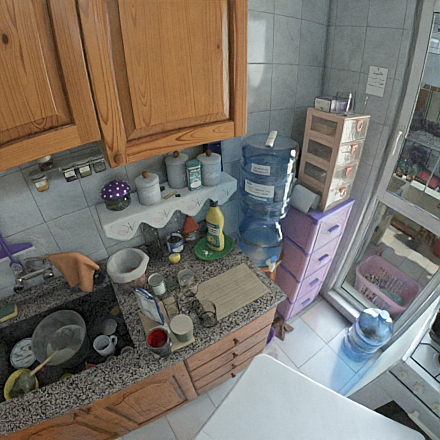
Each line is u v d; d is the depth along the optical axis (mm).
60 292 1041
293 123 1372
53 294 1029
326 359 1555
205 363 1033
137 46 529
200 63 640
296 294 1601
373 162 1236
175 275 1138
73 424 749
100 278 1108
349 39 1048
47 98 481
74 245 1025
